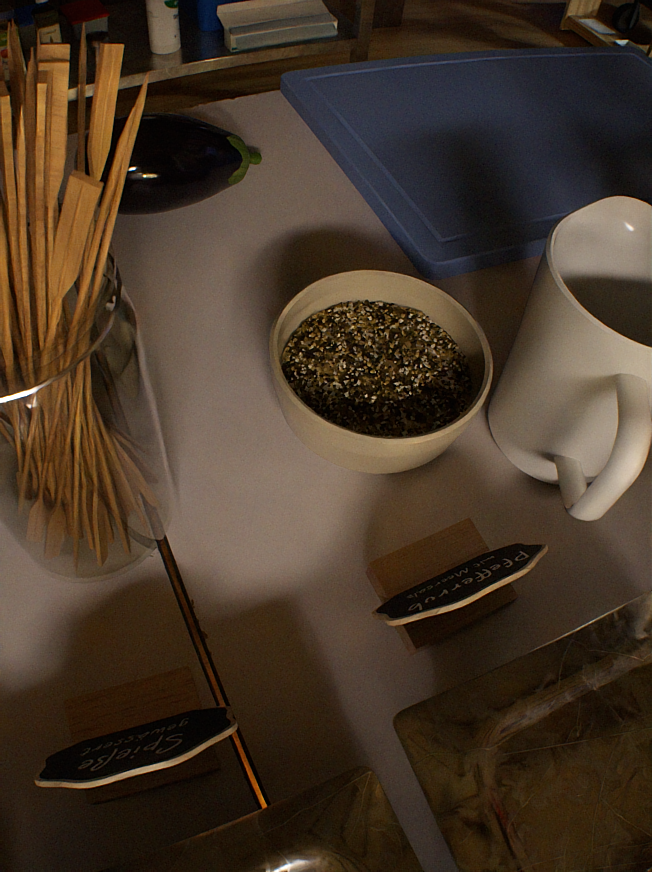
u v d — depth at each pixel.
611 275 0.392
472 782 0.272
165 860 0.250
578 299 0.411
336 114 0.619
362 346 0.441
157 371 0.463
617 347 0.307
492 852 0.258
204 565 0.391
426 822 0.321
